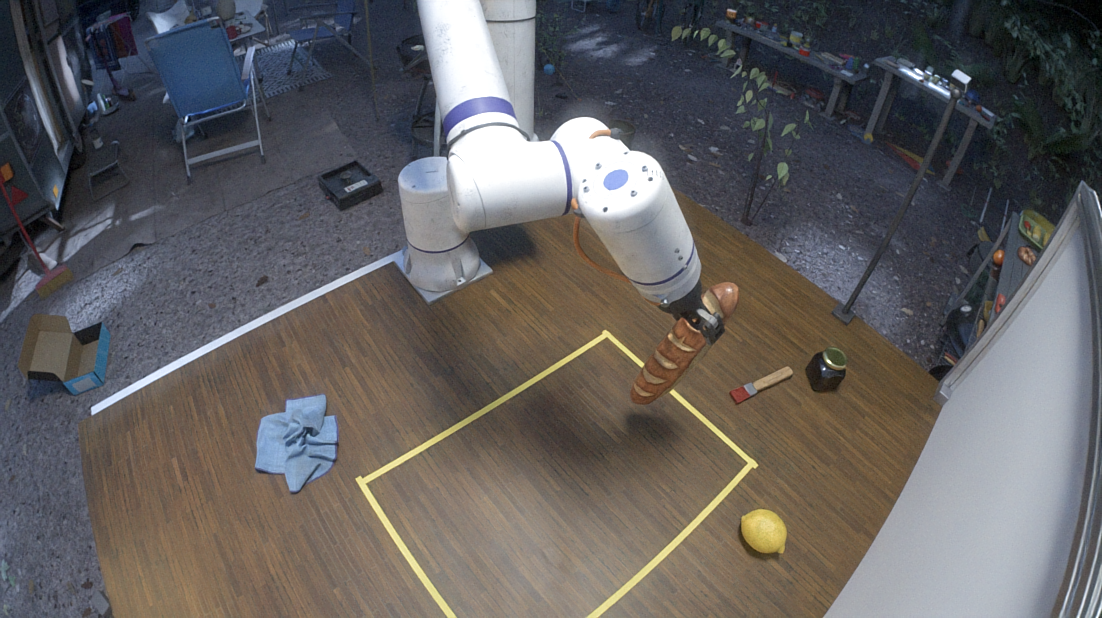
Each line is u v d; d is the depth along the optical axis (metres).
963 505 0.518
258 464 0.865
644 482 0.912
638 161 0.523
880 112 3.627
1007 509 0.382
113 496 0.772
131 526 0.737
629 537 0.832
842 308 1.247
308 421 0.927
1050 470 0.333
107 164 2.757
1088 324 0.408
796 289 1.311
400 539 0.811
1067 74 2.829
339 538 0.800
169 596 0.658
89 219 2.617
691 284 0.625
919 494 0.744
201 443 0.900
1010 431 0.516
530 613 0.730
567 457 0.948
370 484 0.883
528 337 1.160
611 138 0.637
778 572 0.770
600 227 0.532
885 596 0.538
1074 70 3.208
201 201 2.736
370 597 0.729
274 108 3.693
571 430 0.992
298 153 3.130
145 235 2.476
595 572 0.785
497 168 0.580
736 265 1.370
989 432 0.601
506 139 0.599
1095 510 0.180
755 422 1.008
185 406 0.958
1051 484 0.313
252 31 3.262
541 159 0.595
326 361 1.081
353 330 1.150
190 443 0.895
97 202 2.761
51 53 2.294
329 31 4.039
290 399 1.000
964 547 0.426
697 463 0.940
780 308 1.255
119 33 4.126
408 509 0.854
